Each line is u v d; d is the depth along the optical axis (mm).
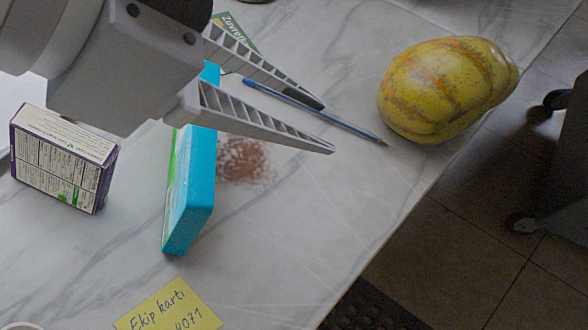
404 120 422
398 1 549
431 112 402
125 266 402
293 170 444
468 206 1490
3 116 472
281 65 505
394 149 454
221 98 249
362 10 543
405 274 1389
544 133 1616
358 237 412
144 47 196
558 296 1354
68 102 229
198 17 204
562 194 1304
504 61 383
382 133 463
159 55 199
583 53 1783
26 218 424
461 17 536
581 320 1322
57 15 192
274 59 509
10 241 414
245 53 277
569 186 1297
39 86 489
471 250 1421
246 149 456
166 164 449
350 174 442
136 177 442
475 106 391
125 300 388
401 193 432
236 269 400
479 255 1414
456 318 1328
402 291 1365
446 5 545
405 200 429
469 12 540
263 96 486
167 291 391
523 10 540
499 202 1495
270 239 412
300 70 502
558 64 1759
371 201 429
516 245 1428
